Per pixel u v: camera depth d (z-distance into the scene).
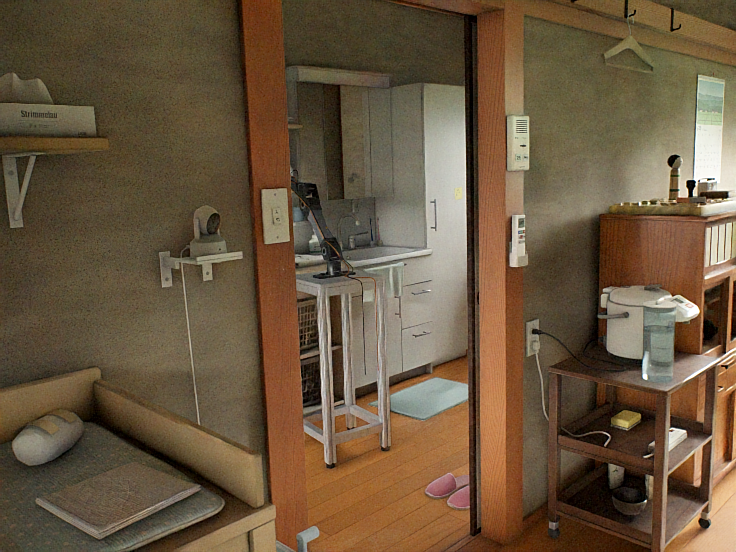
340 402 3.733
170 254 1.352
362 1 4.253
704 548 2.260
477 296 2.267
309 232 4.099
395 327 3.981
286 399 1.576
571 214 2.459
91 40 1.206
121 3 1.238
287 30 3.869
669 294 2.255
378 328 3.054
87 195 1.225
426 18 4.684
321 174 3.903
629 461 2.114
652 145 2.893
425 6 1.993
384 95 4.205
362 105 4.082
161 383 1.363
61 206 1.195
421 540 2.372
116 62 1.241
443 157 4.246
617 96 2.629
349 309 3.285
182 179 1.356
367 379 3.853
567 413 2.571
